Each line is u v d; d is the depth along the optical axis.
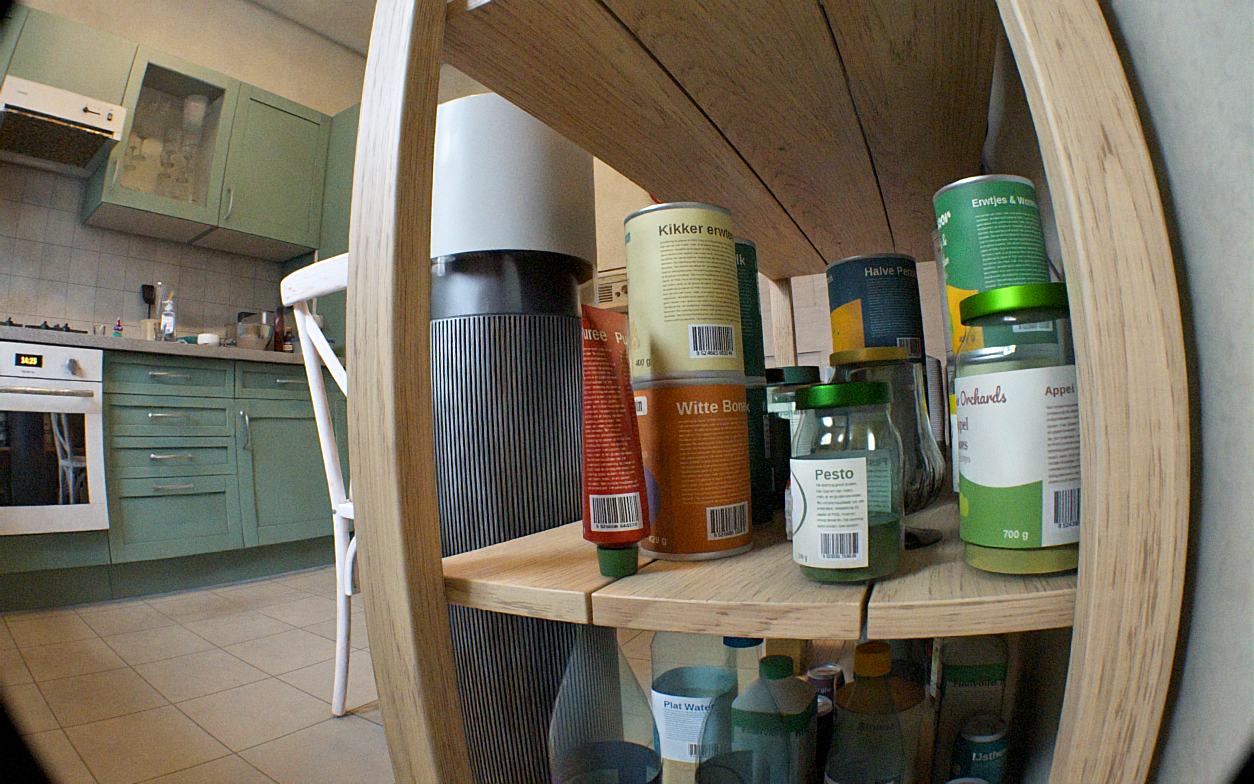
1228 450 0.159
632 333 0.418
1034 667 0.535
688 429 0.388
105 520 1.499
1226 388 0.161
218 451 2.022
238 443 2.104
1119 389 0.190
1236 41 0.108
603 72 0.486
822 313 2.517
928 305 2.314
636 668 1.416
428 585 0.342
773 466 0.539
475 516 0.640
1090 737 0.178
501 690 0.622
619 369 0.365
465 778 0.336
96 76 1.635
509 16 0.395
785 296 1.323
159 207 1.997
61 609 1.325
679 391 0.390
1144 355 0.185
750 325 0.484
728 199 0.820
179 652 1.255
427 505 0.350
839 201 0.833
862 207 0.859
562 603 0.322
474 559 0.405
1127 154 0.189
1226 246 0.151
